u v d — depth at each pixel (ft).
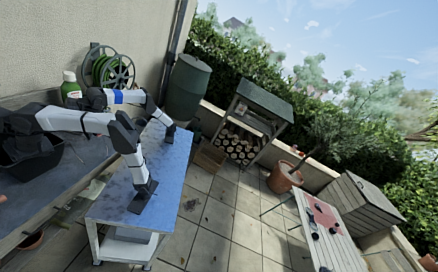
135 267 3.917
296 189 5.434
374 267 7.468
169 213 2.532
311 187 10.103
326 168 9.632
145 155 3.171
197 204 5.962
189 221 5.359
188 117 7.529
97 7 3.161
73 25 2.919
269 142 7.435
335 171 10.630
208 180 7.094
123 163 2.827
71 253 3.620
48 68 2.879
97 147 2.864
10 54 2.336
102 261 3.613
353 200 7.672
